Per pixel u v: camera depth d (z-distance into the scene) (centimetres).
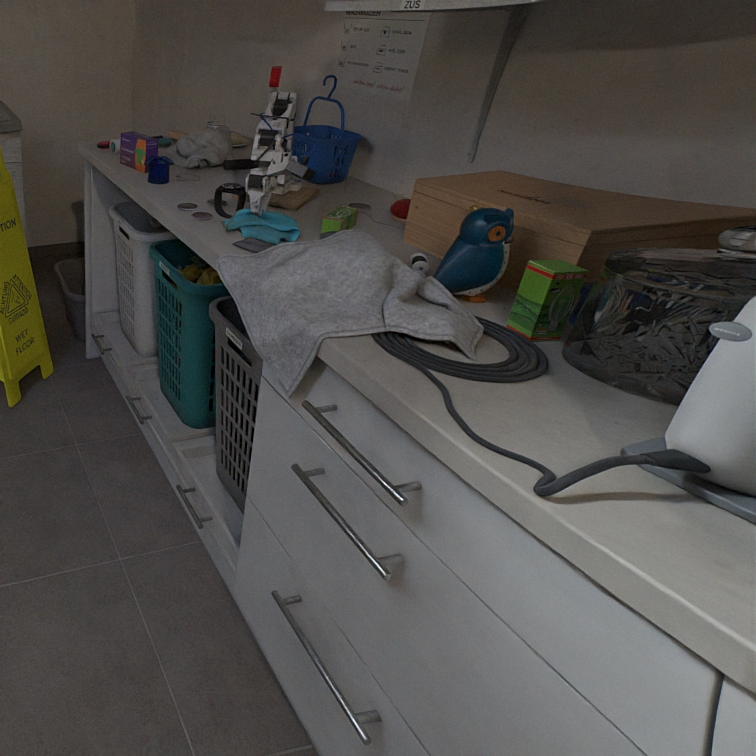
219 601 147.4
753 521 61.0
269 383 108.2
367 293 95.3
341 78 164.0
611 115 106.6
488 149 124.7
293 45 183.0
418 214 115.9
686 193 100.9
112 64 314.6
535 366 79.3
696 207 95.6
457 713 78.4
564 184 109.0
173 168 176.1
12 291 215.3
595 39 108.2
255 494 117.8
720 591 55.1
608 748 64.9
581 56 109.7
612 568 56.4
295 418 100.9
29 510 174.7
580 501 60.5
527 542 64.2
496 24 121.5
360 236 104.9
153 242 191.1
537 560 63.8
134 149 173.9
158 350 190.9
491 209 92.2
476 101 126.2
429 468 73.7
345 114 164.2
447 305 91.9
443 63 132.7
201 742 122.0
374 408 81.8
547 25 113.8
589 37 108.9
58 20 299.9
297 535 104.5
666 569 55.8
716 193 98.9
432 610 77.5
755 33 96.7
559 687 66.3
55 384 231.1
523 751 72.4
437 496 73.2
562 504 60.0
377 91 151.8
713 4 99.2
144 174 170.9
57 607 146.8
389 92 148.0
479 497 67.9
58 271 265.6
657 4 103.0
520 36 117.7
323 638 101.2
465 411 71.6
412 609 80.6
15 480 185.7
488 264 92.4
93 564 157.7
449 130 132.9
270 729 124.3
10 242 213.5
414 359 80.6
